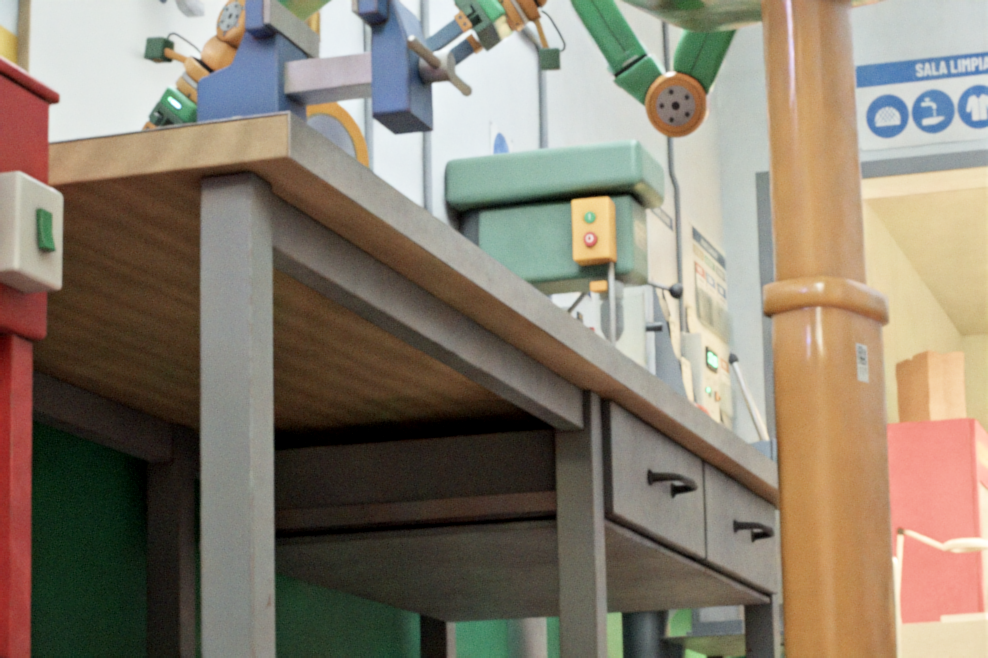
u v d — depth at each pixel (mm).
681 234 6692
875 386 2598
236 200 2306
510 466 3413
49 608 3278
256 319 2291
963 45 7207
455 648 4529
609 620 5837
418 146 4827
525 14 2982
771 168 2617
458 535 3421
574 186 4845
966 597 8738
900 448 8902
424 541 3470
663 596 4177
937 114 7192
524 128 5504
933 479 8847
